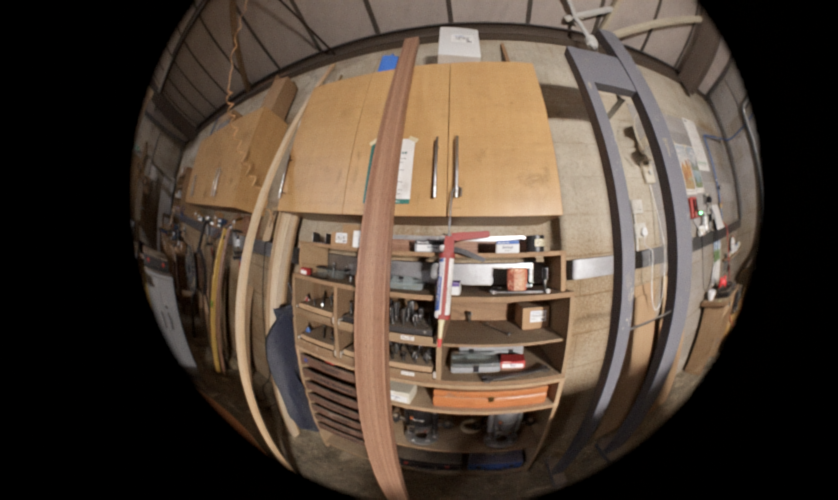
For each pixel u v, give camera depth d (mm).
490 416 578
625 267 518
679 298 417
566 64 1353
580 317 887
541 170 815
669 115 1125
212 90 1674
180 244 1128
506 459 426
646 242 927
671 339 364
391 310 723
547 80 1319
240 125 1235
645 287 834
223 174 1109
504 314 948
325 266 1007
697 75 799
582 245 997
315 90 1138
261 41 1366
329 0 1205
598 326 849
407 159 897
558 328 679
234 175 1071
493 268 939
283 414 475
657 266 866
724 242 678
